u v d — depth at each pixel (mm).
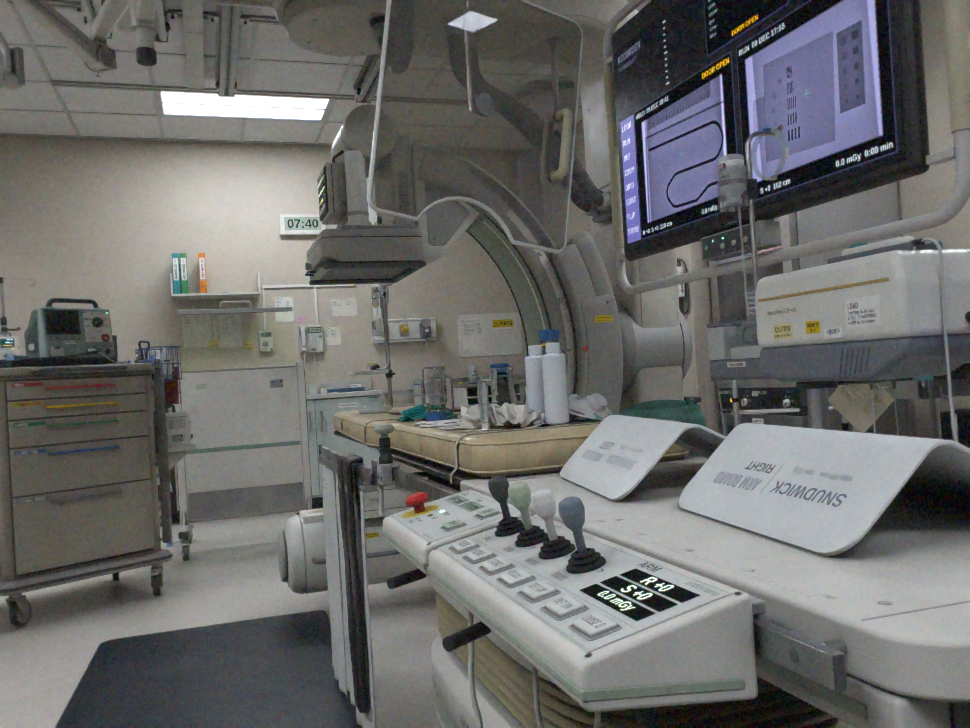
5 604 4184
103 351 4155
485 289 7628
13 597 3714
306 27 3657
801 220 4446
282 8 3645
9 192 6472
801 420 4419
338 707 2536
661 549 864
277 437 5407
